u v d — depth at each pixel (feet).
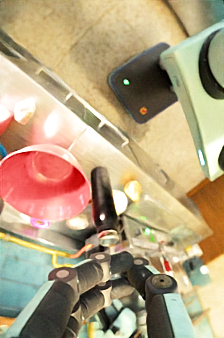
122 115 4.370
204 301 3.961
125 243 1.900
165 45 2.676
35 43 2.755
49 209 1.521
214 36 0.724
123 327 0.926
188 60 0.832
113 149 1.644
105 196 1.305
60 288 0.233
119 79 2.998
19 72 1.000
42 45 2.826
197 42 0.762
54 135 1.410
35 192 1.540
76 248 2.495
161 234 2.858
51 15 2.457
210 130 1.215
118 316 1.030
